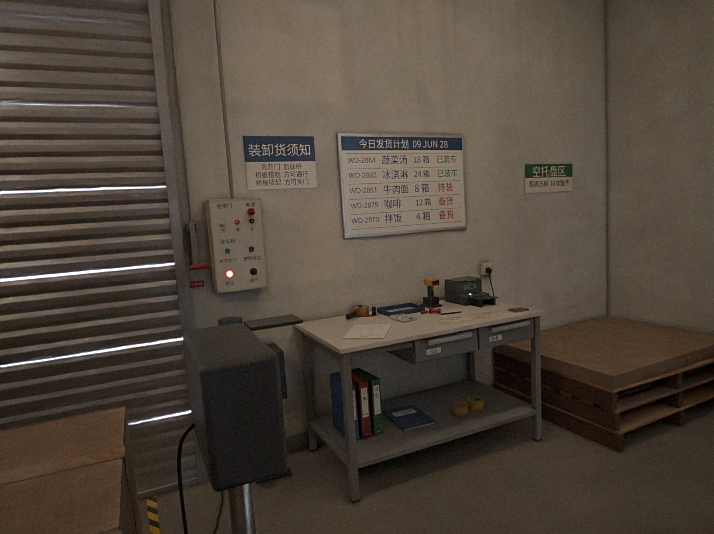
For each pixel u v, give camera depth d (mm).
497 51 3391
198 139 2604
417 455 2831
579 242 3879
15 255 2255
